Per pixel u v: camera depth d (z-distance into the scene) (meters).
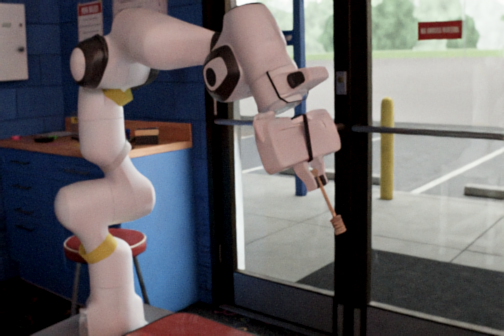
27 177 3.454
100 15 3.679
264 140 0.888
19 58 3.610
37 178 3.378
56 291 3.534
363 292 2.735
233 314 3.220
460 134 2.269
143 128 3.202
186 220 3.285
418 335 2.573
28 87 3.839
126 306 1.413
